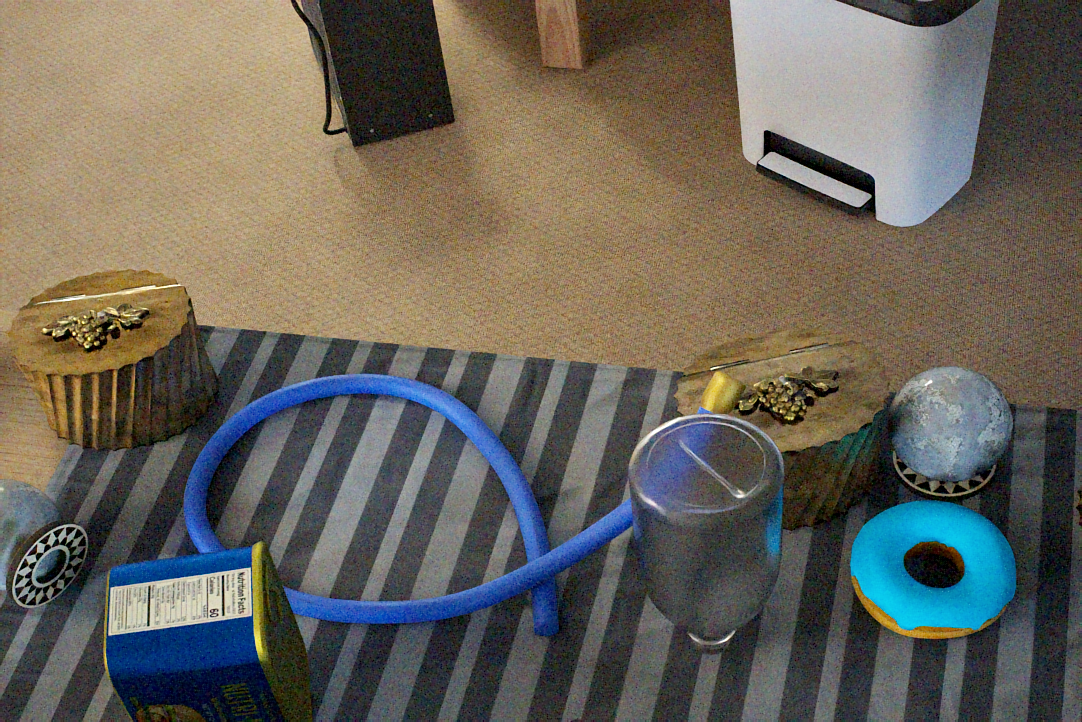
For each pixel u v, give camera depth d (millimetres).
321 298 2261
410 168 2446
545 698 923
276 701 849
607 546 997
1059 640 915
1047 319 2107
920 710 893
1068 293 2137
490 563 996
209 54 2722
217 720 856
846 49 2074
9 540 960
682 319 2168
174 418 1086
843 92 2134
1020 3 2627
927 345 2094
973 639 922
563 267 2260
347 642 963
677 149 2422
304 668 943
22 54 2791
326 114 2420
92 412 1062
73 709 942
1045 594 939
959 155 2230
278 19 2778
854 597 952
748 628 944
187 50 2738
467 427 1060
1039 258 2190
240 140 2538
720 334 2142
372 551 1010
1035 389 2023
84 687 953
